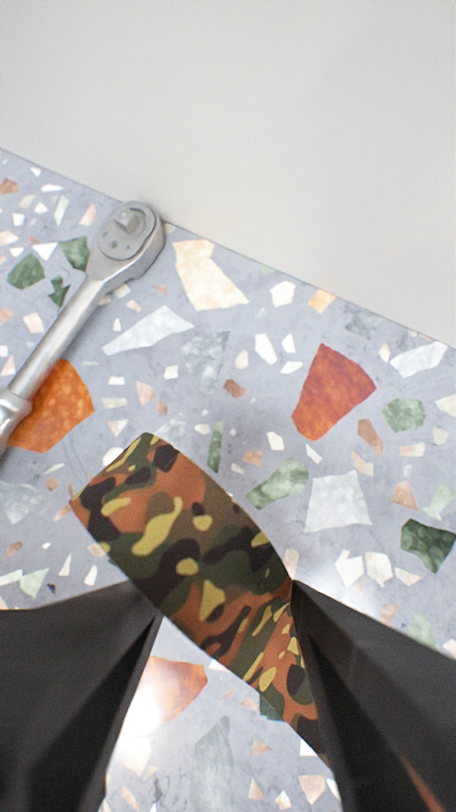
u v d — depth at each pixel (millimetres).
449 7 92
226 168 184
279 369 240
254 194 192
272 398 237
